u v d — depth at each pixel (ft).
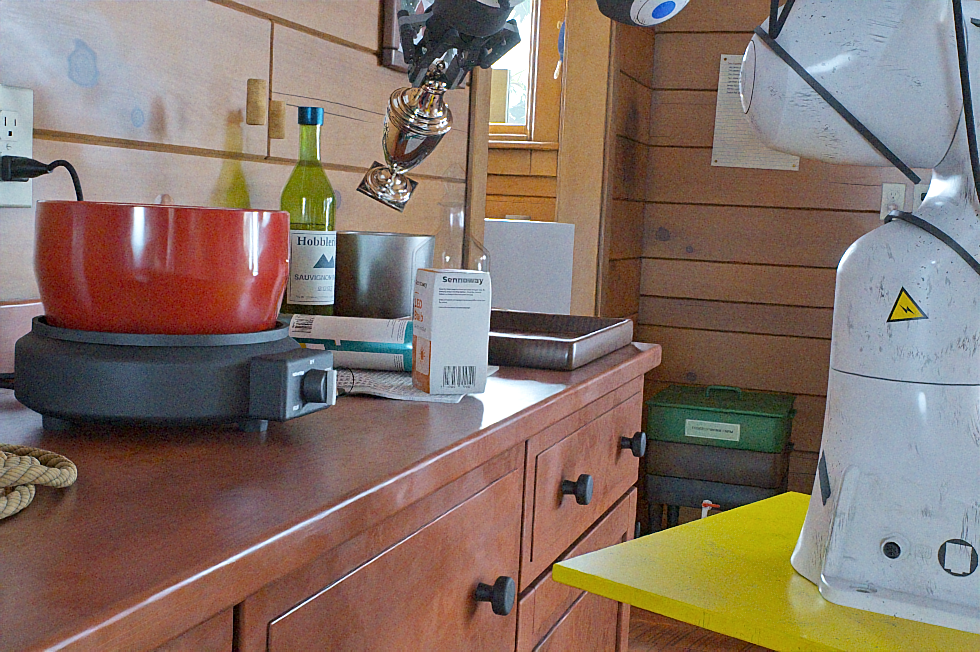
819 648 2.186
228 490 2.407
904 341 2.447
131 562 1.907
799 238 12.424
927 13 2.350
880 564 2.457
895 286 2.450
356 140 6.002
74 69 3.932
